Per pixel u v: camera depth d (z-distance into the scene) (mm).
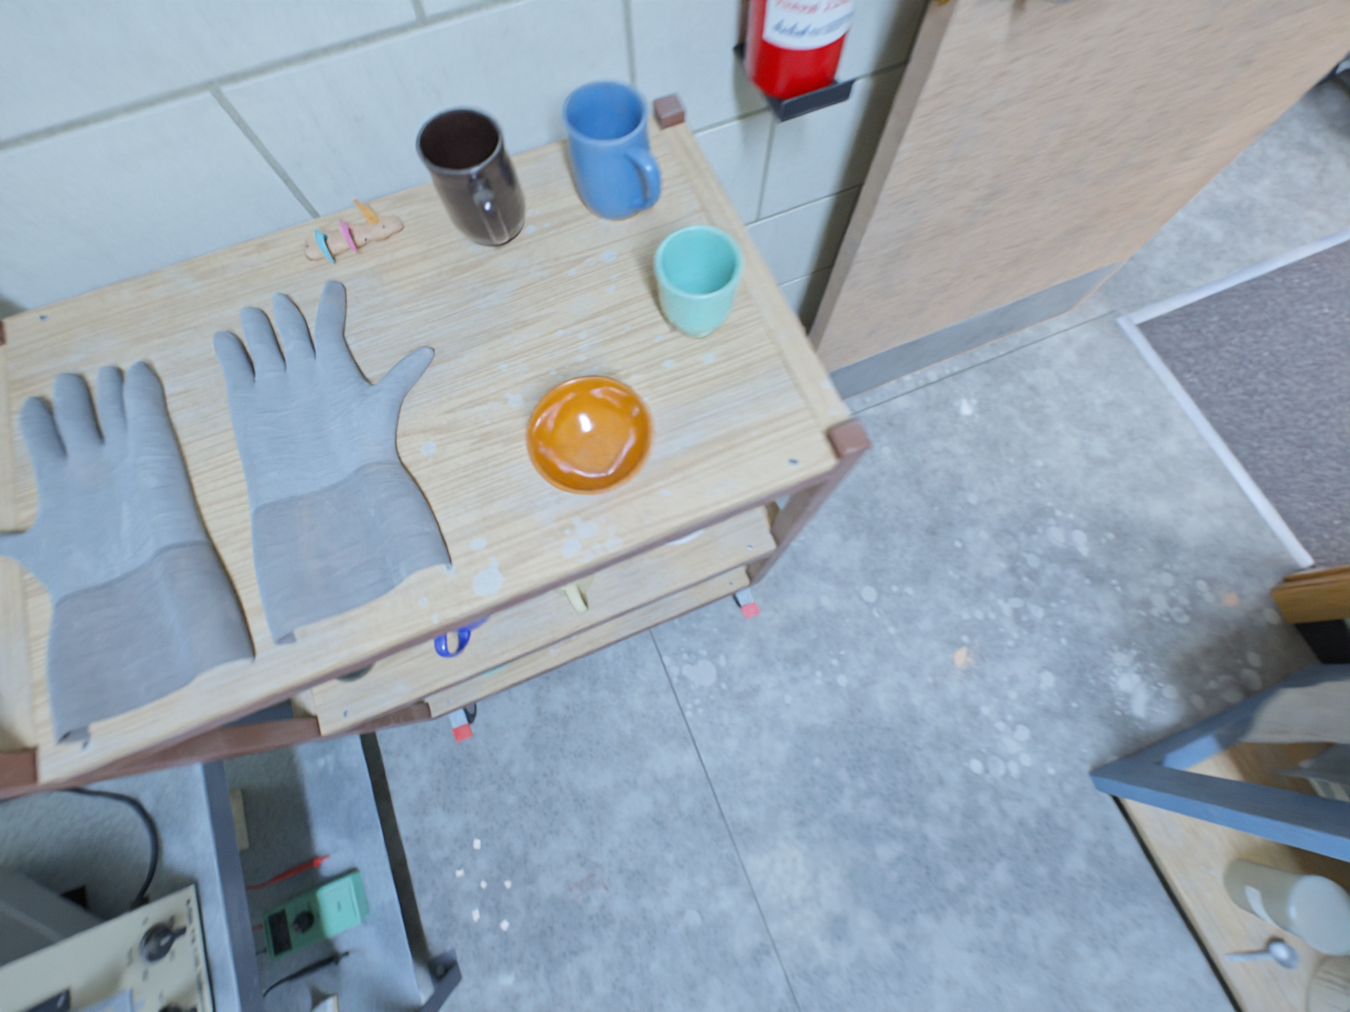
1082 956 1147
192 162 550
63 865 727
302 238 577
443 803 1241
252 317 529
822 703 1292
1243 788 956
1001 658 1316
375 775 1258
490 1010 1132
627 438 493
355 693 784
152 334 547
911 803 1230
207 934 703
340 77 534
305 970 1012
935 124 695
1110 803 1226
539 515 490
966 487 1437
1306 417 1483
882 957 1150
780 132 796
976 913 1170
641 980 1143
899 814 1225
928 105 662
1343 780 835
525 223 580
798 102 606
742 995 1134
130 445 487
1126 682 1297
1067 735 1266
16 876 678
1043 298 1387
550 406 474
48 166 509
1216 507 1414
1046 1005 1124
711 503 491
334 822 1089
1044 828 1214
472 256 569
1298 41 835
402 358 536
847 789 1240
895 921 1168
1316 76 945
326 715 776
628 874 1198
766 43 577
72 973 556
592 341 539
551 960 1155
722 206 583
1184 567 1372
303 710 778
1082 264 1290
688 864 1202
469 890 1192
